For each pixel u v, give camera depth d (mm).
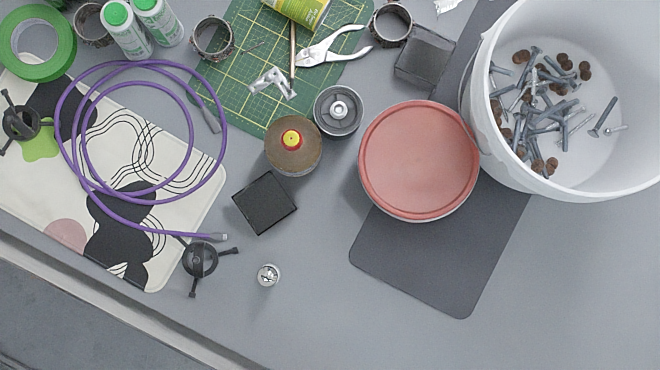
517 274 1731
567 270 1732
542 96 1721
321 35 1751
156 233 1717
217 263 1711
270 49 1749
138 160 1739
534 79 1678
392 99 1749
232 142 1744
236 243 1734
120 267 1728
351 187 1740
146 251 1729
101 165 1738
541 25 1672
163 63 1744
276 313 1727
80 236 1731
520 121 1716
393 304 1728
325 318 1726
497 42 1652
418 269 1726
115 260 1728
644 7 1456
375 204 1624
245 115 1742
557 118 1685
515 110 1736
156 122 1746
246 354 1723
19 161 1738
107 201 1734
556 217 1737
